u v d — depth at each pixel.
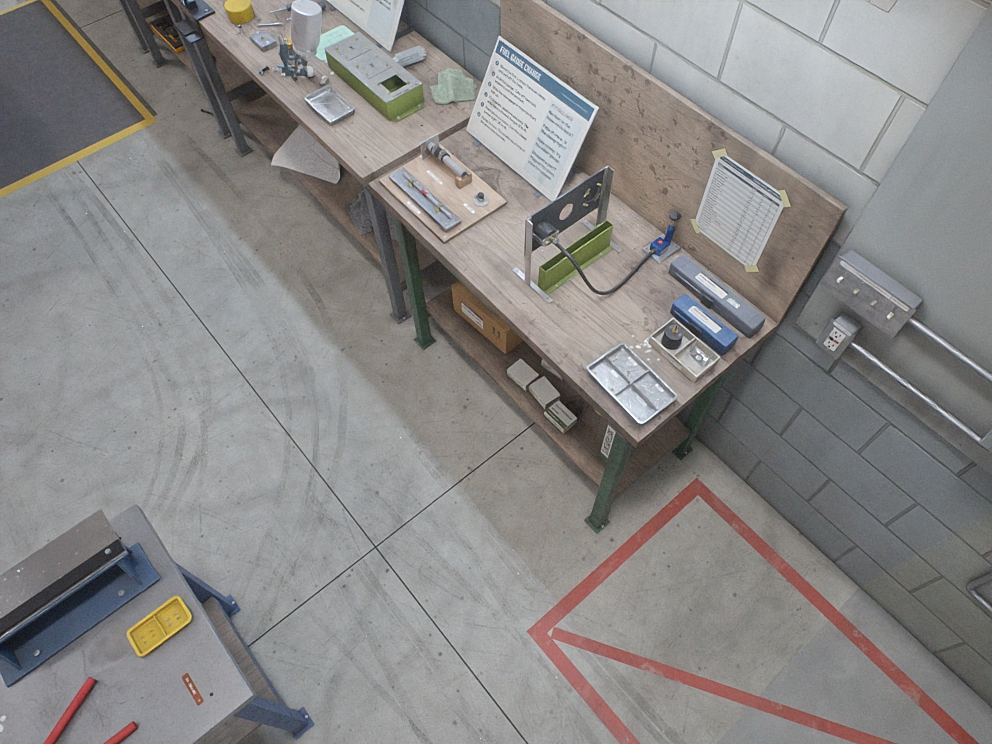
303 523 2.641
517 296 2.045
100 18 4.209
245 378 2.961
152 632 1.678
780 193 1.712
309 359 3.002
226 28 2.687
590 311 2.016
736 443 2.597
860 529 2.309
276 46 2.630
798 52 1.508
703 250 2.057
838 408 2.056
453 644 2.422
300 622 2.462
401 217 2.213
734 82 1.682
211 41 3.739
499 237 2.157
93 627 1.688
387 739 2.278
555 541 2.599
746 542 2.592
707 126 1.772
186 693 1.614
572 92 2.064
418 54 2.545
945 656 2.347
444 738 2.278
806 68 1.515
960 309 1.539
